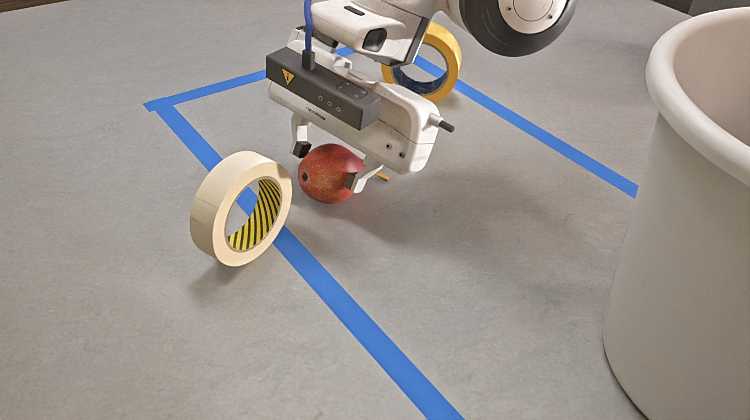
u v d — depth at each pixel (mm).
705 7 2049
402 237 692
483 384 551
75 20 1072
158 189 737
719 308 412
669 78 404
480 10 544
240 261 635
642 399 516
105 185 738
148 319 589
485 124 879
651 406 509
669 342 464
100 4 1127
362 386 543
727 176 370
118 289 616
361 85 640
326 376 550
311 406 526
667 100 390
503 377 557
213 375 545
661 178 436
